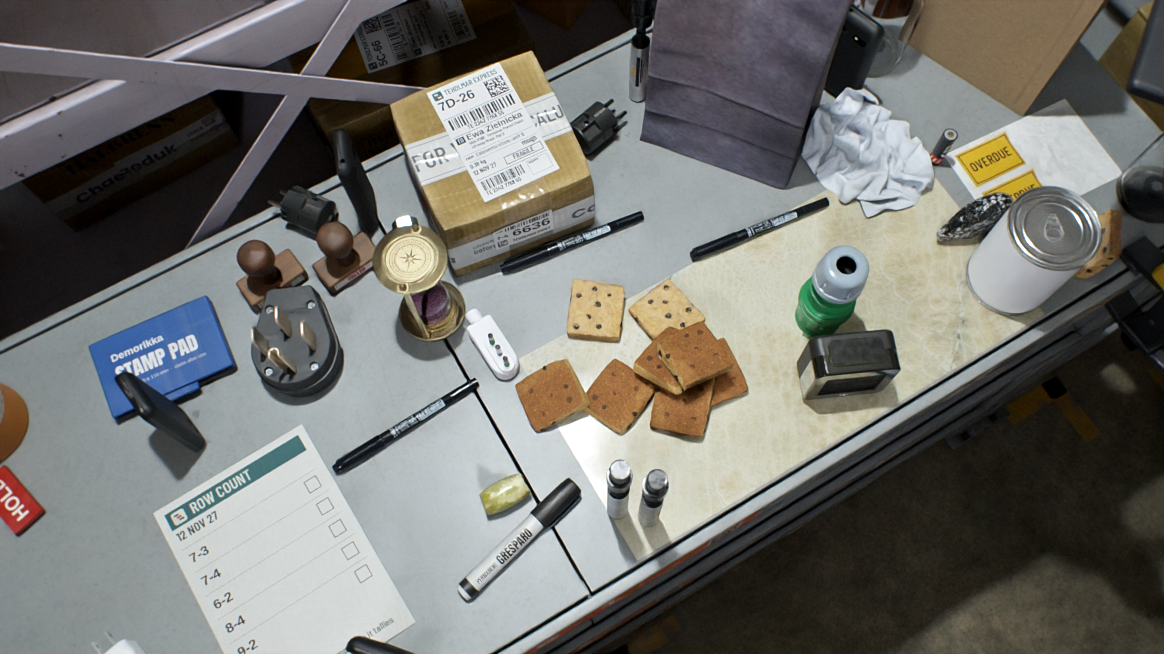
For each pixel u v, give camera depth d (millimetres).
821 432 913
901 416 919
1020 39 957
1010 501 1795
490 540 880
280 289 916
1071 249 860
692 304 944
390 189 1002
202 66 809
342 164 875
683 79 924
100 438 912
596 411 906
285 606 858
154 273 970
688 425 897
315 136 1289
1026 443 1832
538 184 892
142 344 926
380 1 864
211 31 805
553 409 902
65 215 1200
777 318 953
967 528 1778
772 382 930
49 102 785
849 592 1739
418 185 925
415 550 876
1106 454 1825
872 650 1705
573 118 1031
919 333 948
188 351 923
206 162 1270
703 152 1000
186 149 1227
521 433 914
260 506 888
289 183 1264
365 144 1134
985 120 1031
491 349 919
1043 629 1717
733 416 919
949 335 947
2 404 875
